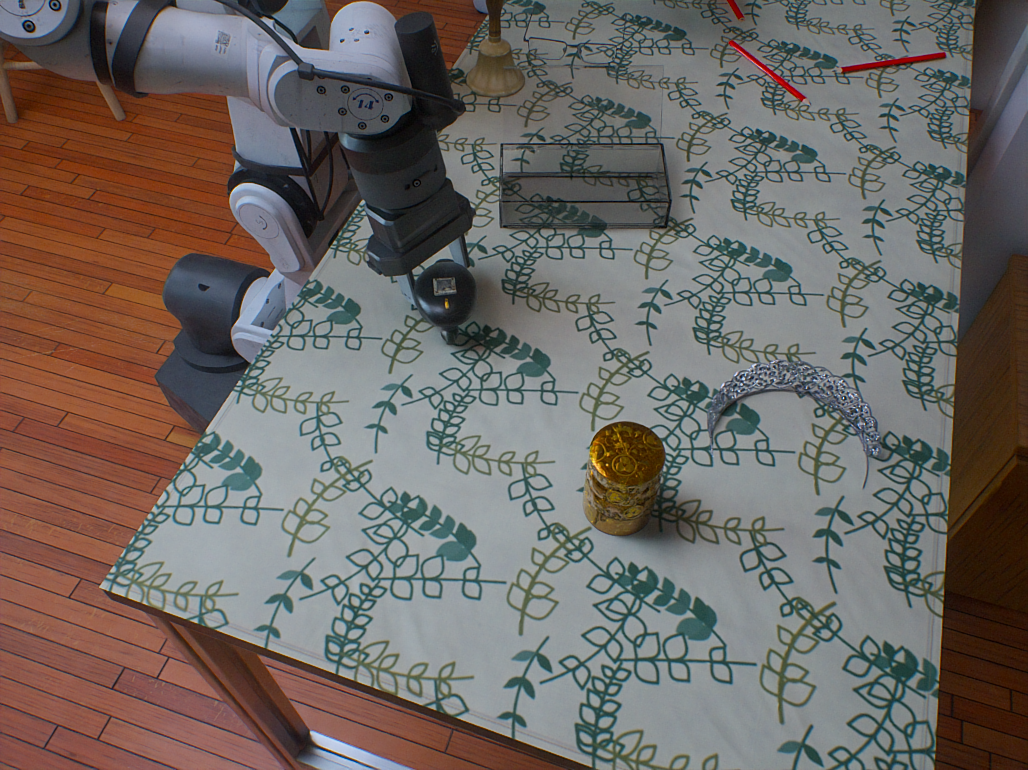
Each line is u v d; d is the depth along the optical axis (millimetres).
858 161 1101
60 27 651
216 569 766
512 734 680
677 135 1134
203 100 2509
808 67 1227
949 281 974
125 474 1749
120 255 2127
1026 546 1274
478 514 798
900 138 1129
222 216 2210
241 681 964
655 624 734
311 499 808
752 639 726
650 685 703
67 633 1549
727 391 860
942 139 1128
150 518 796
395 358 909
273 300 1598
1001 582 1366
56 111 2479
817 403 873
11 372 1907
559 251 1005
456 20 2762
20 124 2444
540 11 1318
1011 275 1327
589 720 687
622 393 881
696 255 1000
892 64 1223
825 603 745
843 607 743
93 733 1446
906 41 1265
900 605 744
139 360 1927
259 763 1416
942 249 1005
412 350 916
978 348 1409
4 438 1802
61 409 1846
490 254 1002
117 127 2434
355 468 828
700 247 1008
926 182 1076
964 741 1434
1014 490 1186
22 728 1450
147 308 2021
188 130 2425
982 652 1524
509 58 1169
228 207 2231
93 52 687
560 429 855
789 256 999
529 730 682
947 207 1049
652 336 927
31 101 2508
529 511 800
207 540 783
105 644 1537
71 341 1961
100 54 688
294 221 1263
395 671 711
